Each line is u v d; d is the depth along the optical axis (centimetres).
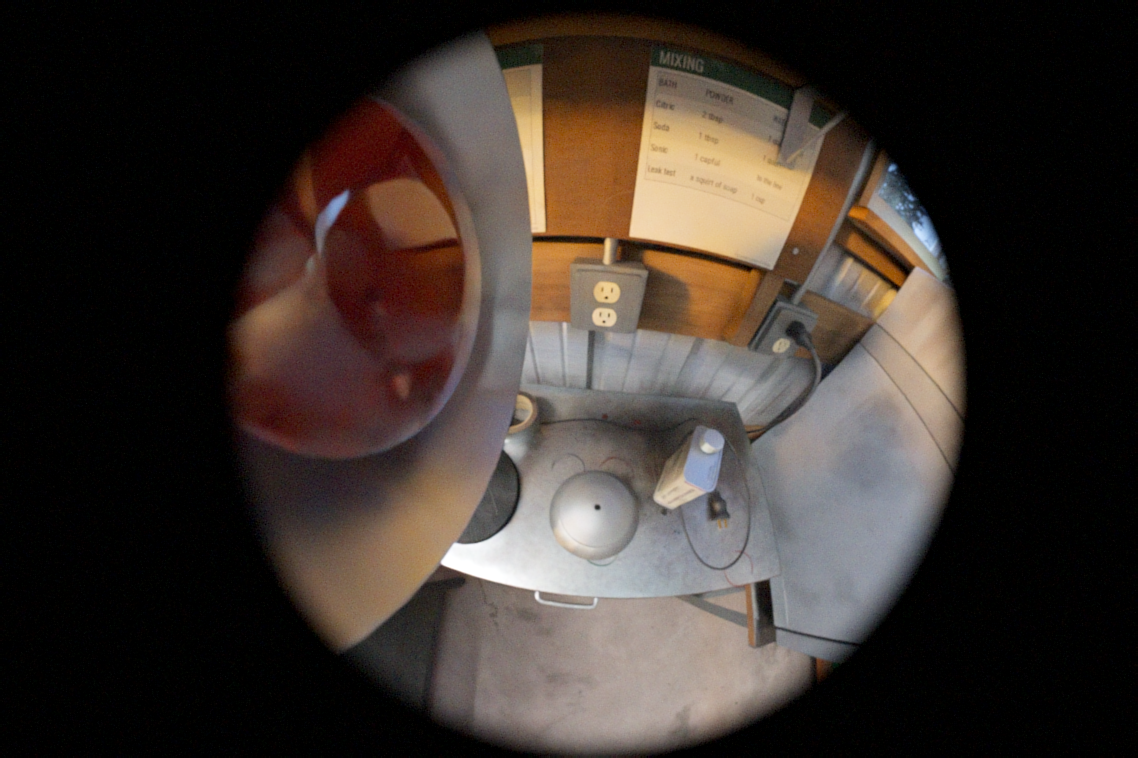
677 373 49.7
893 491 14.4
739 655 51.8
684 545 29.1
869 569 13.4
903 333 15.1
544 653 58.3
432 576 74.4
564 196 18.4
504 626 65.0
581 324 31.2
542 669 52.6
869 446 20.4
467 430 11.5
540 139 13.7
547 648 60.1
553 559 27.4
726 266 26.4
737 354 43.2
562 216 20.1
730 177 14.5
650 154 14.4
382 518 5.3
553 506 32.2
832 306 26.3
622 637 65.2
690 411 47.7
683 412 47.5
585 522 26.3
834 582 18.2
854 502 20.8
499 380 14.0
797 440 38.0
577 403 47.8
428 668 34.4
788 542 32.6
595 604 28.2
